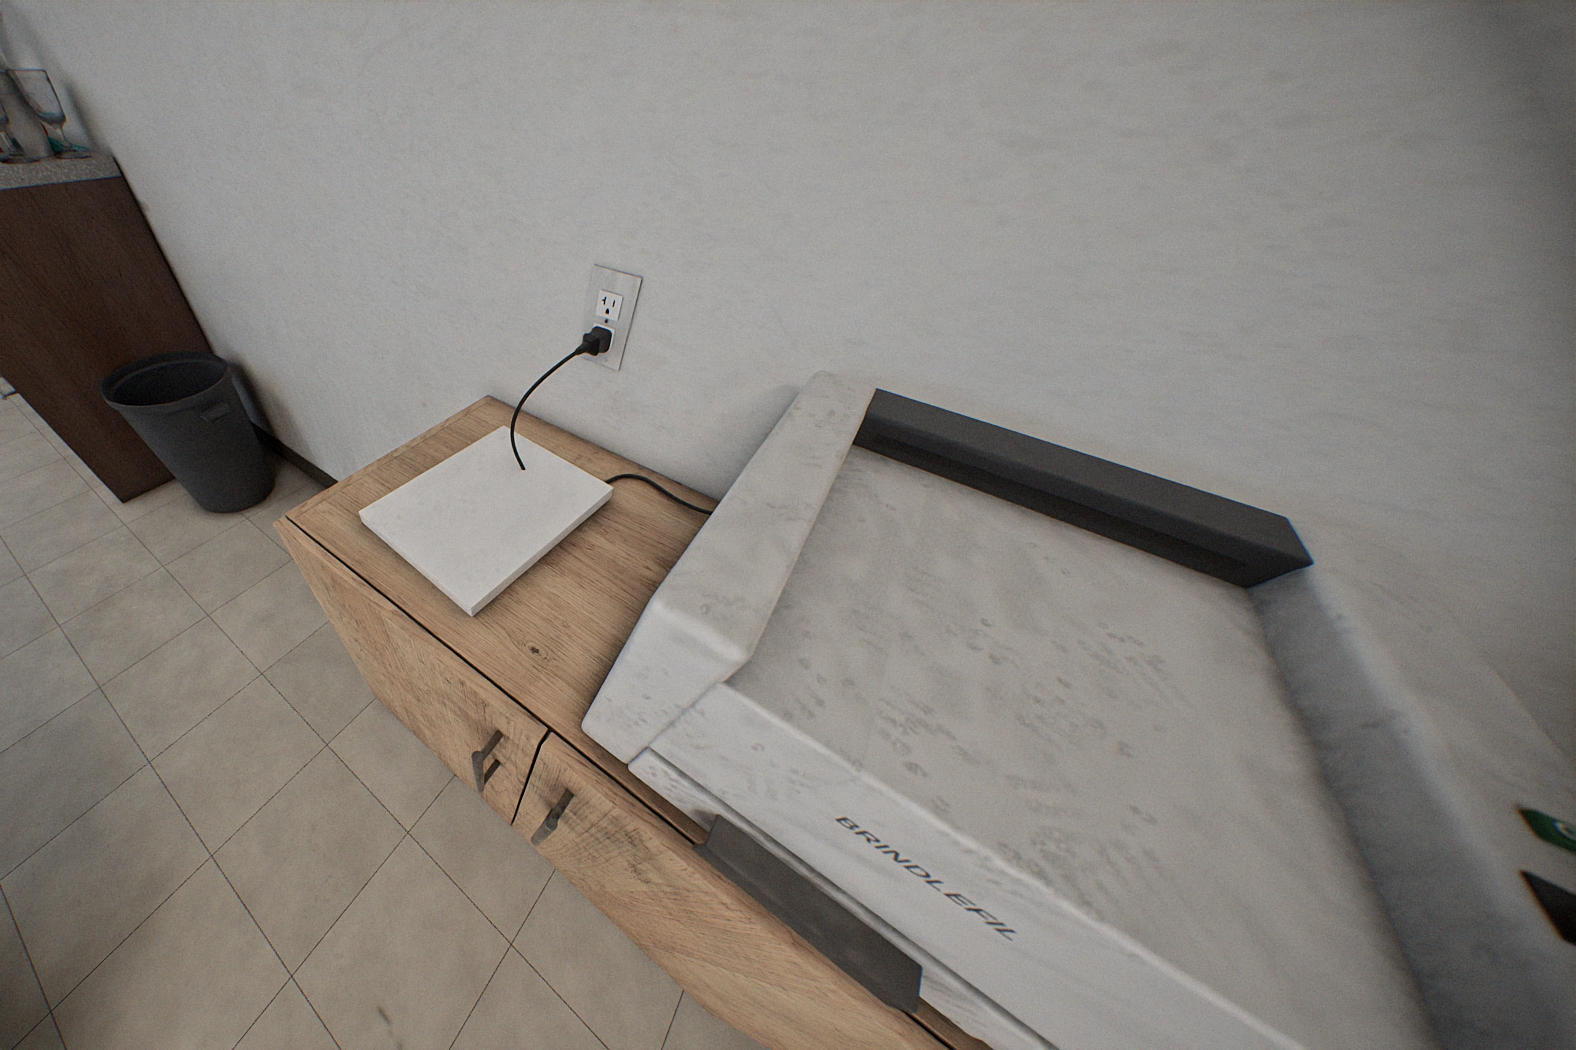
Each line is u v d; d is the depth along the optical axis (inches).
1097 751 8.06
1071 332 13.00
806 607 9.92
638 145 16.76
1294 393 11.34
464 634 17.78
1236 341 11.40
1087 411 13.74
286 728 42.21
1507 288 9.09
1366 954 6.31
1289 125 9.44
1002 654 9.33
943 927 8.80
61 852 35.17
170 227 45.90
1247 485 12.68
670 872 14.54
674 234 17.80
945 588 10.47
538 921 33.64
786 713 8.28
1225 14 9.17
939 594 10.34
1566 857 6.19
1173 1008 6.46
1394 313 9.95
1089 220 11.67
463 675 16.69
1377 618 8.91
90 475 64.97
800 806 9.39
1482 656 8.43
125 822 36.68
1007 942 7.87
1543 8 7.60
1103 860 6.93
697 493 24.19
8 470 65.03
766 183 15.17
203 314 54.68
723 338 19.00
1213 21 9.28
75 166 42.41
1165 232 11.10
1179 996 6.26
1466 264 9.19
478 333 27.71
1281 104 9.36
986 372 14.61
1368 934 6.47
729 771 10.38
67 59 38.70
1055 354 13.45
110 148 43.71
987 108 11.60
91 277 47.26
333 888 34.41
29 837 35.73
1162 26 9.63
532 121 18.53
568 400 26.43
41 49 40.50
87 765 39.39
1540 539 10.48
